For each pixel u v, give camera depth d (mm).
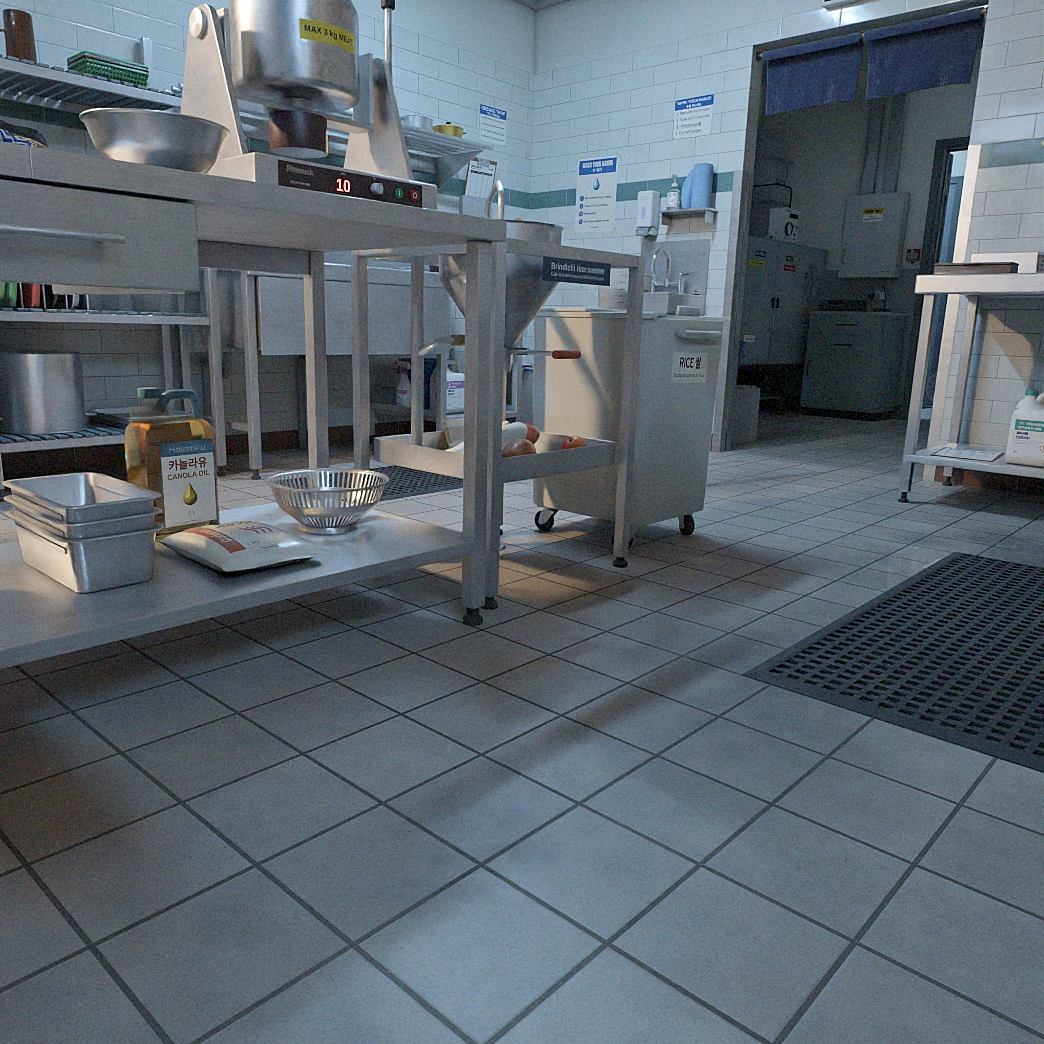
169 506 1794
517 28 5108
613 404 2520
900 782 1305
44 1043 795
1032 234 3618
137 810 1173
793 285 6773
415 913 985
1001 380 3779
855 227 6870
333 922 966
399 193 1706
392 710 1496
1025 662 1788
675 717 1501
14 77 3047
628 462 2362
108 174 1167
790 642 1881
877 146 6733
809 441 5386
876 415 6735
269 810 1182
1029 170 3592
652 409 2467
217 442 3602
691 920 987
